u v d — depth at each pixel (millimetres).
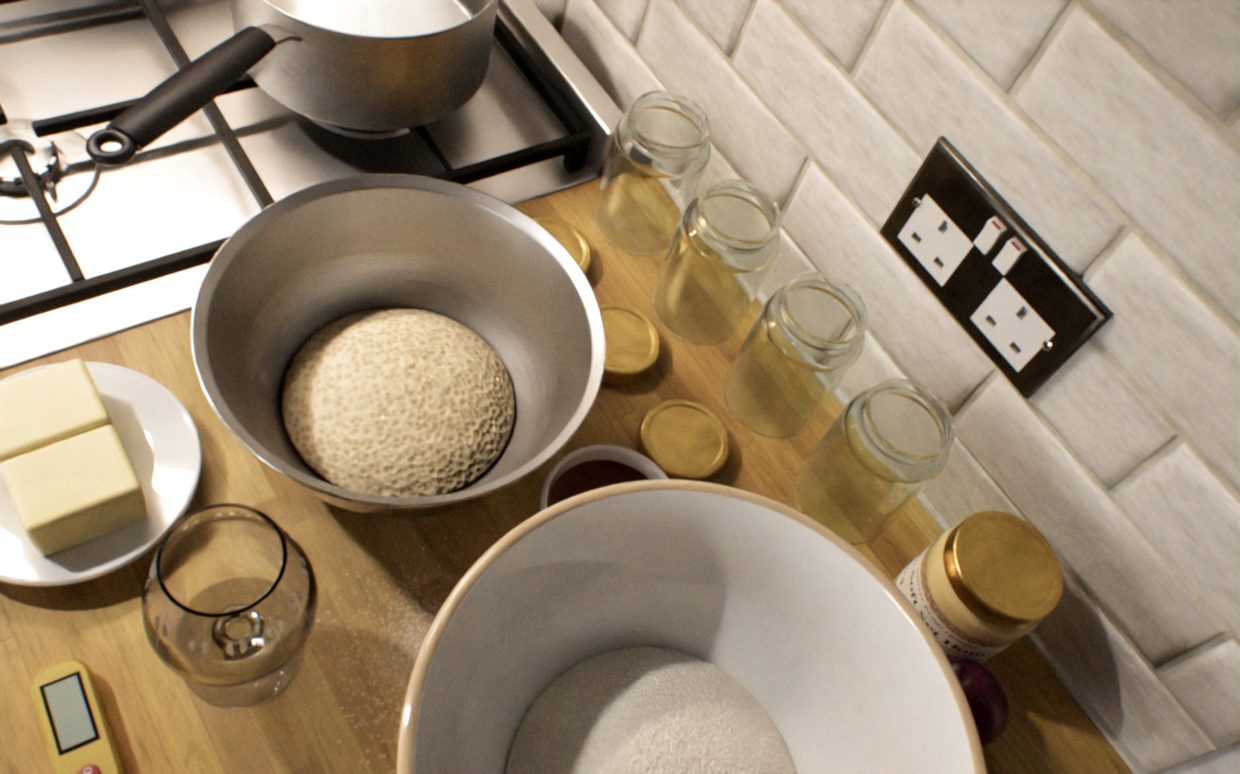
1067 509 657
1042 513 675
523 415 698
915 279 698
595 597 603
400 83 765
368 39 725
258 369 661
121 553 599
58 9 854
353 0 811
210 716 580
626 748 560
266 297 665
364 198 678
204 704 583
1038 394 643
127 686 579
